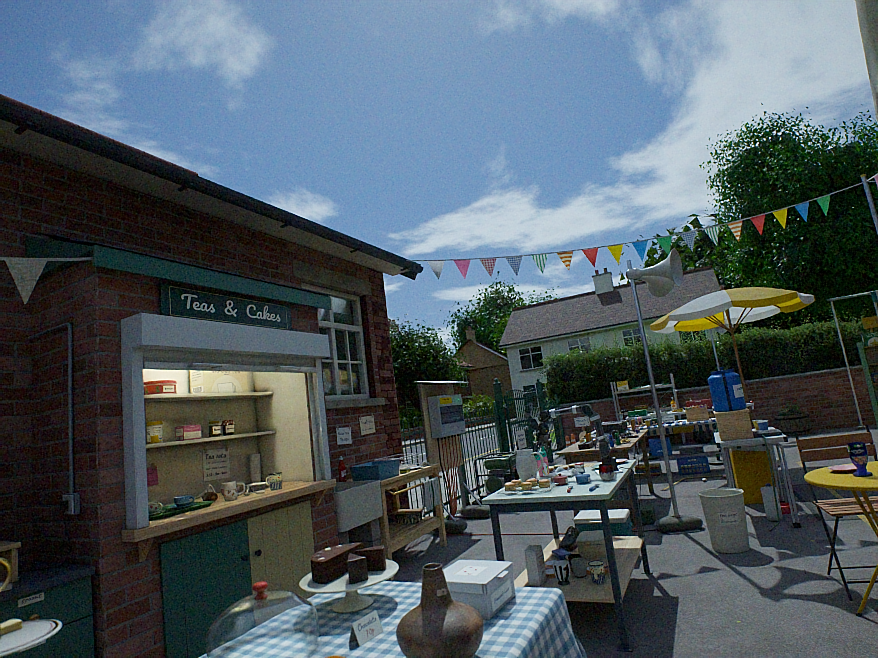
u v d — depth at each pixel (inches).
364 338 210.85
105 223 118.52
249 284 119.07
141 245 125.90
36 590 73.64
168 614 89.61
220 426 135.34
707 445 371.22
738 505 139.38
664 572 131.78
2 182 100.29
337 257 199.48
